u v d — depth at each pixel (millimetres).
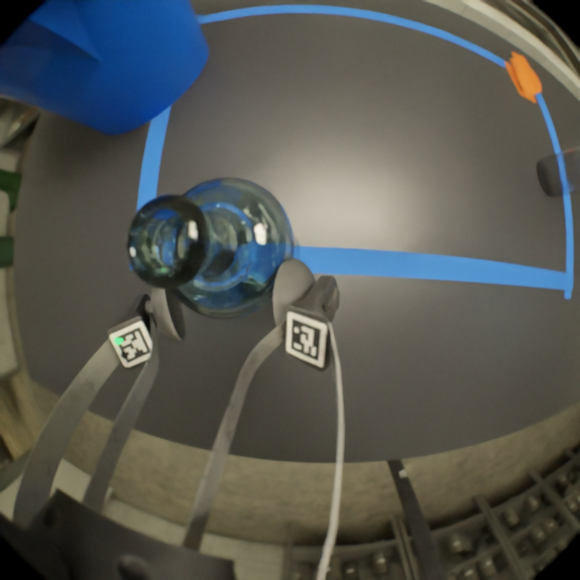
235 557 1067
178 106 242
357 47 215
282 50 223
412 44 205
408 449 278
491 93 203
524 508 849
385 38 208
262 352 93
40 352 308
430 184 236
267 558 1091
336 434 280
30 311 299
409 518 329
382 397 270
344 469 1092
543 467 1044
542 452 1022
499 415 264
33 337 306
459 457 1051
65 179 263
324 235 252
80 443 1256
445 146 228
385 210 244
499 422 265
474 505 1114
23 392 1286
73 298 284
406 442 277
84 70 105
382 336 261
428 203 239
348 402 273
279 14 211
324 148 240
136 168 255
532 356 249
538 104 188
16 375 1268
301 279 118
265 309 266
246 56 227
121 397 298
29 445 1461
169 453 1158
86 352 294
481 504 970
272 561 1064
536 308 241
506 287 242
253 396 280
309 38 217
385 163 237
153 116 241
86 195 264
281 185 248
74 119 175
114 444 53
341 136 237
